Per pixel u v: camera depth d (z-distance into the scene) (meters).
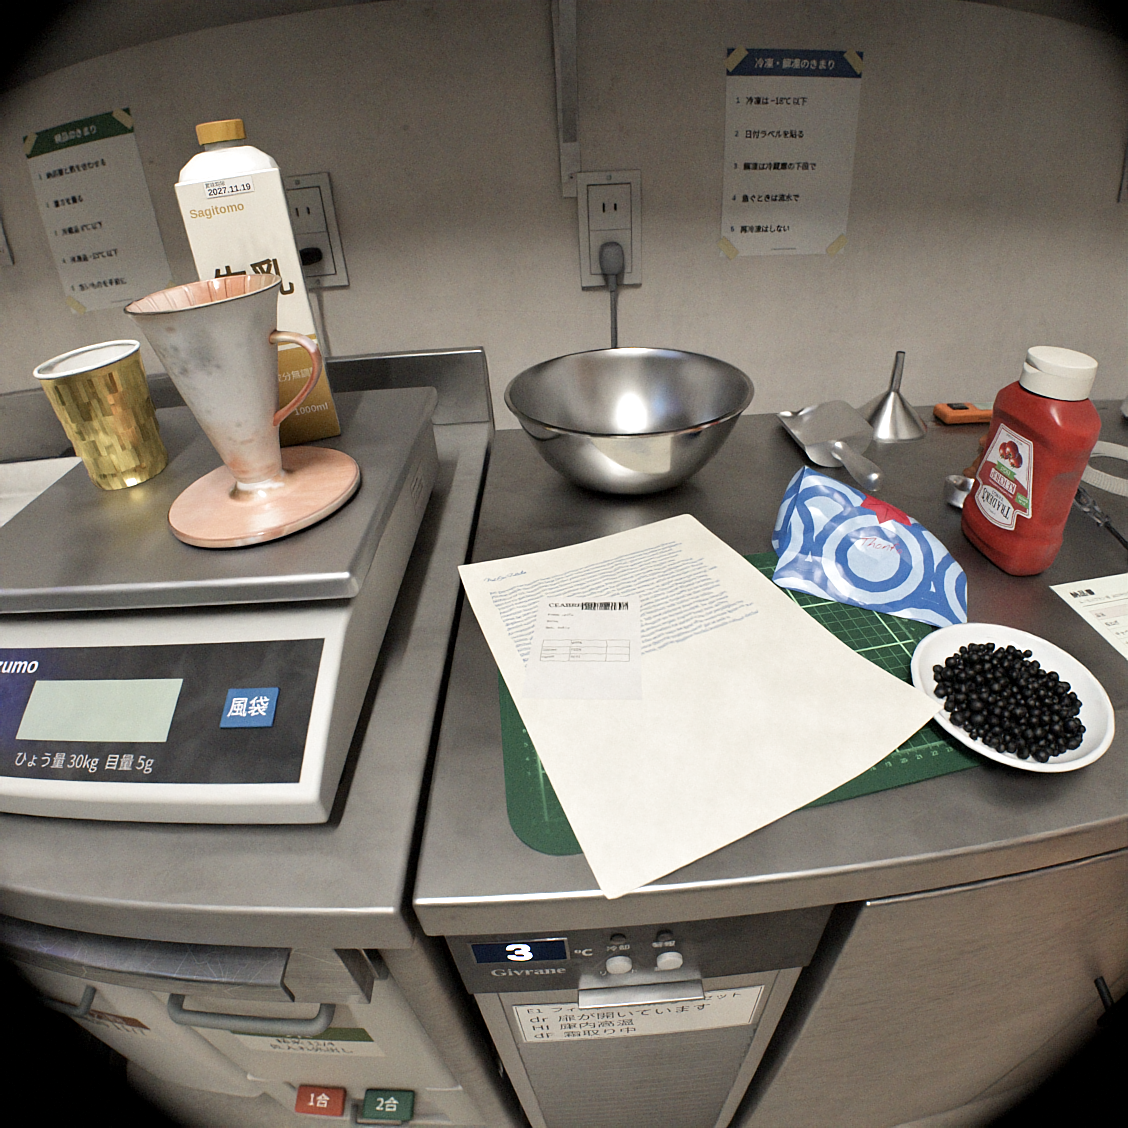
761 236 0.701
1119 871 0.326
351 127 0.625
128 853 0.305
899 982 0.375
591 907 0.292
